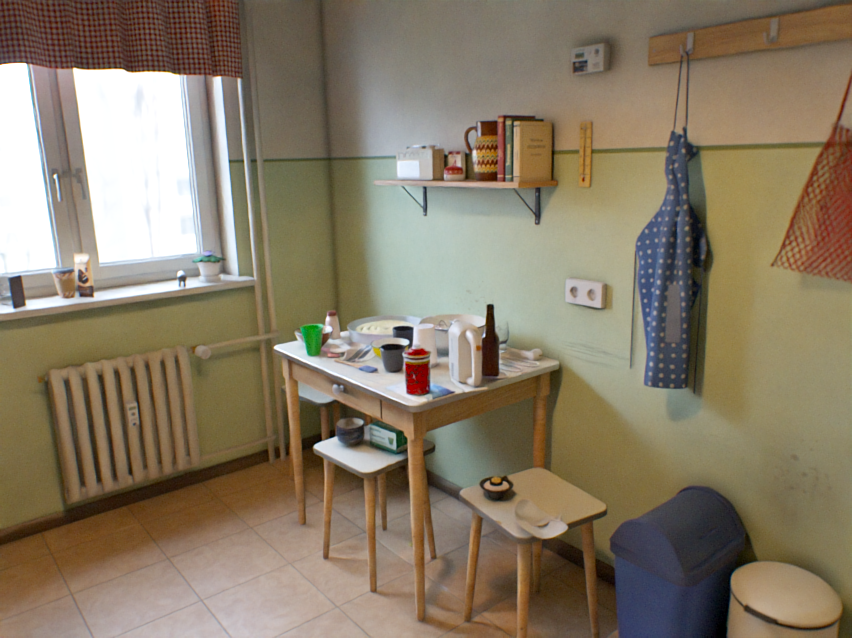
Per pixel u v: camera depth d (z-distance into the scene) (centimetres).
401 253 301.0
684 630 179.5
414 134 280.6
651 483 217.0
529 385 234.0
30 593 238.3
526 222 240.4
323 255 341.1
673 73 188.9
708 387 196.1
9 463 267.9
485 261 260.0
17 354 263.4
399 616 221.6
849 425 168.2
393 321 283.6
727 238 184.6
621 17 198.5
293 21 311.2
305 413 349.6
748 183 177.8
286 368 262.4
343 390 233.2
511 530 186.3
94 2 252.2
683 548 176.6
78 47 253.5
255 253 312.0
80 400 263.7
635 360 214.2
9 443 266.7
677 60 185.5
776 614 163.1
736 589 172.9
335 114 324.0
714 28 176.3
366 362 239.9
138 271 300.2
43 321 267.2
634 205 205.3
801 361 174.7
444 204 273.2
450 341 213.3
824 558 178.3
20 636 216.5
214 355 313.7
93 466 271.3
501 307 257.3
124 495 297.3
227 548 263.2
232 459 328.1
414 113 278.5
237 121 302.5
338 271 345.2
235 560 255.1
